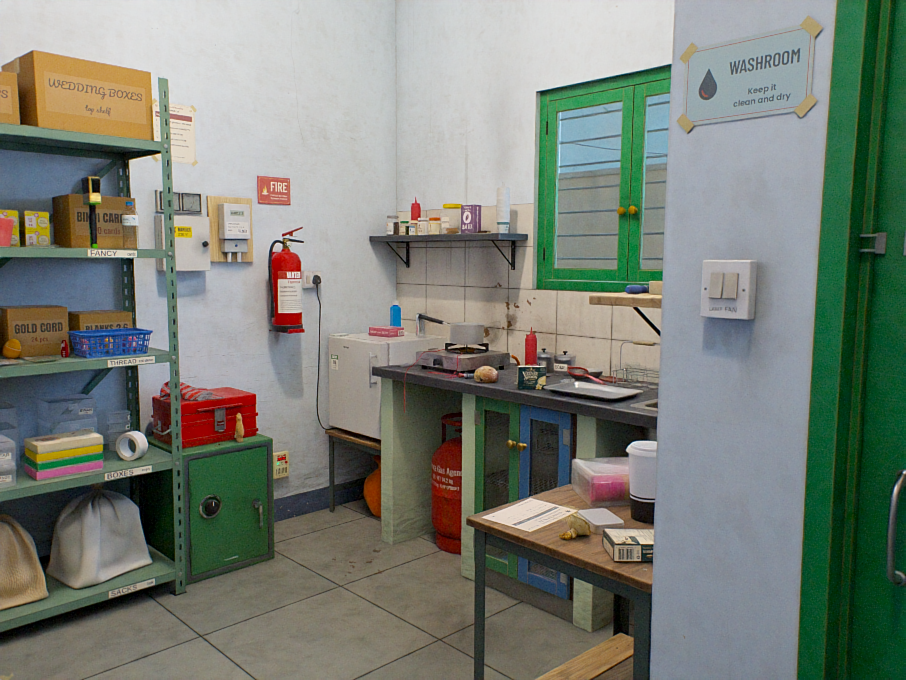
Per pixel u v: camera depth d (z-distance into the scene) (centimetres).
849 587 116.5
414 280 420.9
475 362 333.5
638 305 137.5
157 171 335.2
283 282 364.6
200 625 282.8
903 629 113.7
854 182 107.9
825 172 110.0
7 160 296.4
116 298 327.7
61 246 298.5
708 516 127.3
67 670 253.5
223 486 324.0
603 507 181.7
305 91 382.0
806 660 117.1
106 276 324.2
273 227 375.9
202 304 354.1
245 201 362.2
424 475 370.3
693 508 129.2
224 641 271.1
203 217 342.6
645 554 149.1
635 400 275.0
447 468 344.1
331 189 397.2
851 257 109.6
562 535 160.4
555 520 172.4
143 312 336.0
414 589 312.8
